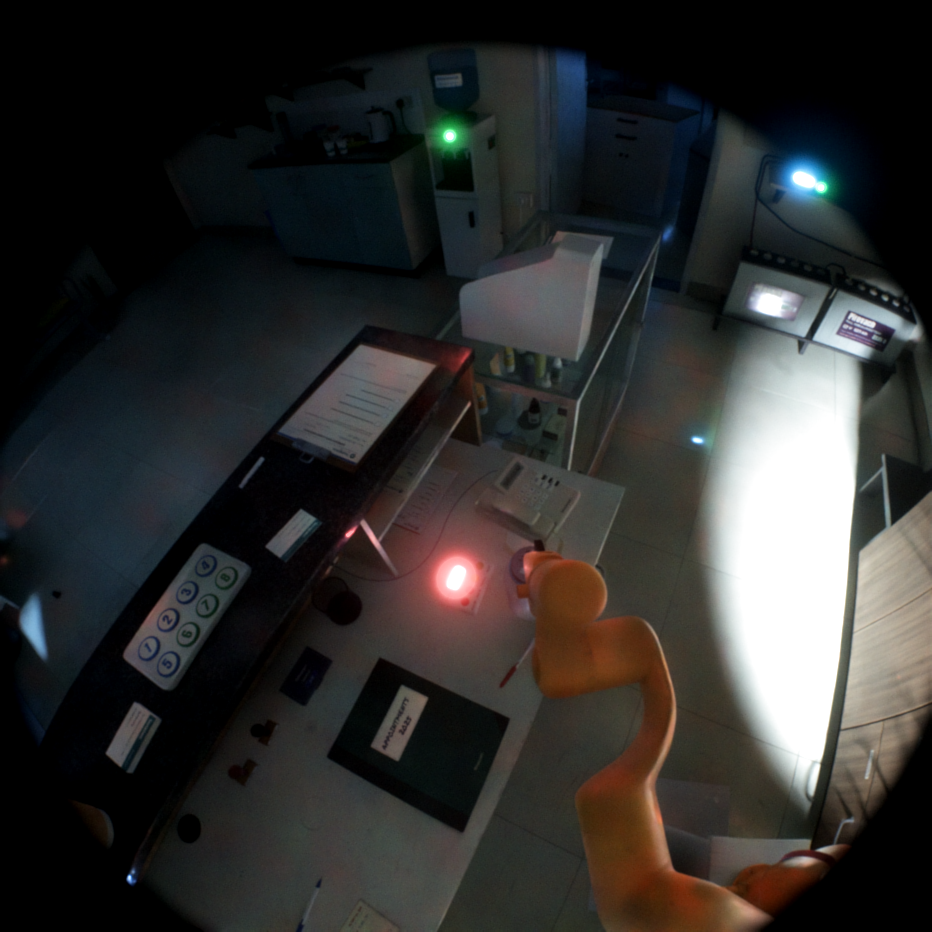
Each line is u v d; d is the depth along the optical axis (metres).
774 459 1.976
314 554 0.708
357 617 0.982
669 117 2.621
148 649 0.640
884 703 1.115
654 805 0.397
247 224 3.824
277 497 0.778
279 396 2.561
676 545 1.811
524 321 0.970
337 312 2.957
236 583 0.677
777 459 1.974
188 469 2.343
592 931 1.178
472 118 2.140
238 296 3.281
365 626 0.973
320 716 0.882
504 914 1.231
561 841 1.325
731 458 2.003
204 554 0.727
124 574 2.030
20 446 2.738
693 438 2.085
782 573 1.694
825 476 1.900
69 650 1.842
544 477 1.085
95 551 2.127
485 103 2.215
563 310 0.903
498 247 2.900
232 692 0.605
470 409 1.086
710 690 1.508
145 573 2.019
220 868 0.741
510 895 1.258
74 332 3.358
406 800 0.771
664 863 0.374
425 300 2.909
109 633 0.672
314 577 0.696
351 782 0.812
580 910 1.215
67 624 1.916
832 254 2.028
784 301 2.146
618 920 0.353
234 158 3.190
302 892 0.716
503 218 2.818
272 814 0.791
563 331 0.947
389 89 2.314
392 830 0.763
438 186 2.445
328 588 0.970
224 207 3.737
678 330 2.505
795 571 1.691
